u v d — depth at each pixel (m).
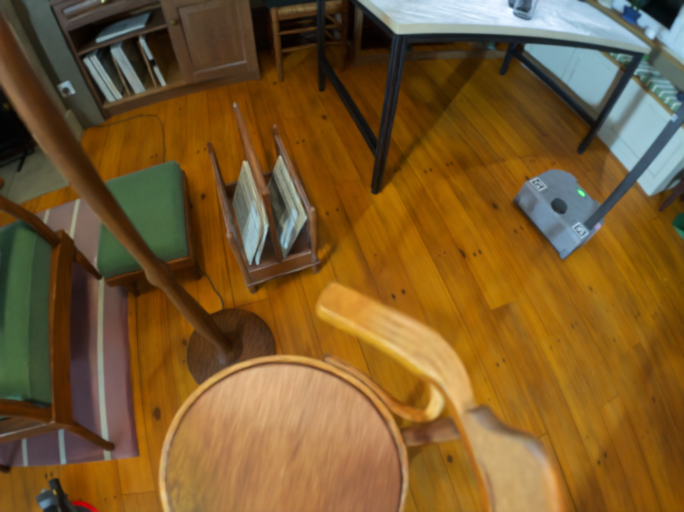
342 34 1.733
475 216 1.359
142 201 1.061
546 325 1.098
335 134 1.623
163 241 0.975
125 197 1.072
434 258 1.251
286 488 0.496
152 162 1.538
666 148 1.268
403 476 0.510
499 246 1.280
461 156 1.554
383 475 0.508
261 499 0.485
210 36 1.567
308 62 2.024
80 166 0.338
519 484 0.276
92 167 0.360
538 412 0.937
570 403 0.942
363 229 1.320
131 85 1.669
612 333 1.065
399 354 0.392
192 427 0.547
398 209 1.374
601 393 0.948
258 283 1.115
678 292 1.143
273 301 1.161
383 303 1.157
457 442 0.906
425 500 0.819
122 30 1.439
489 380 1.005
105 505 0.771
